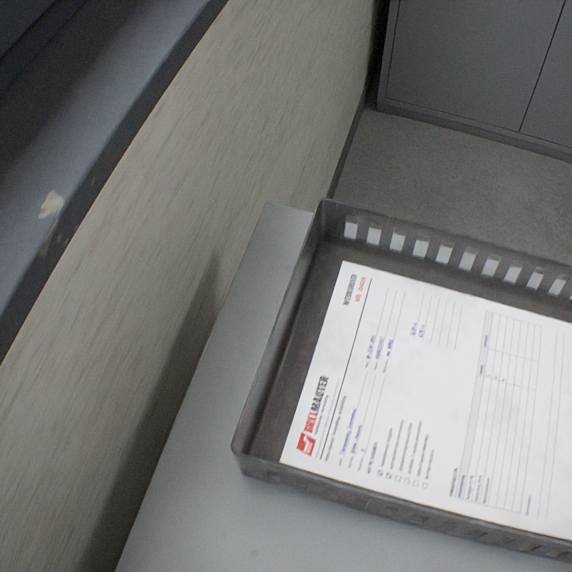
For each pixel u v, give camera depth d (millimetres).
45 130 332
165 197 519
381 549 453
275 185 932
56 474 432
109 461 534
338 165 1593
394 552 452
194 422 513
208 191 628
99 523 540
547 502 464
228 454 497
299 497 477
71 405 434
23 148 324
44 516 424
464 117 1716
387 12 1919
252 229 859
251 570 445
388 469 485
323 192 1470
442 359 539
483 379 528
